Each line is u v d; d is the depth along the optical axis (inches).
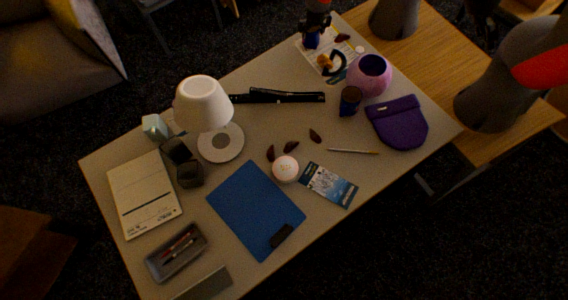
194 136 55.01
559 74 42.26
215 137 53.93
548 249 71.94
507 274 70.28
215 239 47.80
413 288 70.01
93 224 80.16
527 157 80.12
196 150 53.91
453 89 60.43
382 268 71.90
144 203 50.28
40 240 72.96
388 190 78.80
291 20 102.95
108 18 107.93
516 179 78.12
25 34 79.34
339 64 59.14
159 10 108.15
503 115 53.21
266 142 53.69
